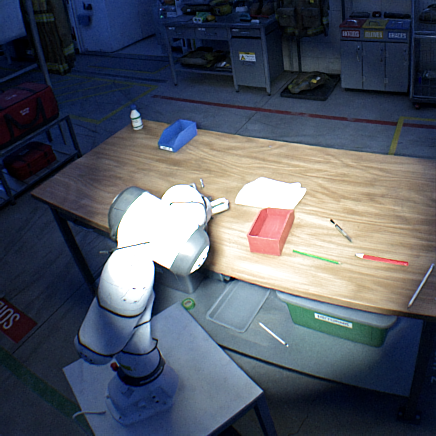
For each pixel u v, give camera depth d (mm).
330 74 4922
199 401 865
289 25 4232
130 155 1867
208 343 1053
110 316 692
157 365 852
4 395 1274
